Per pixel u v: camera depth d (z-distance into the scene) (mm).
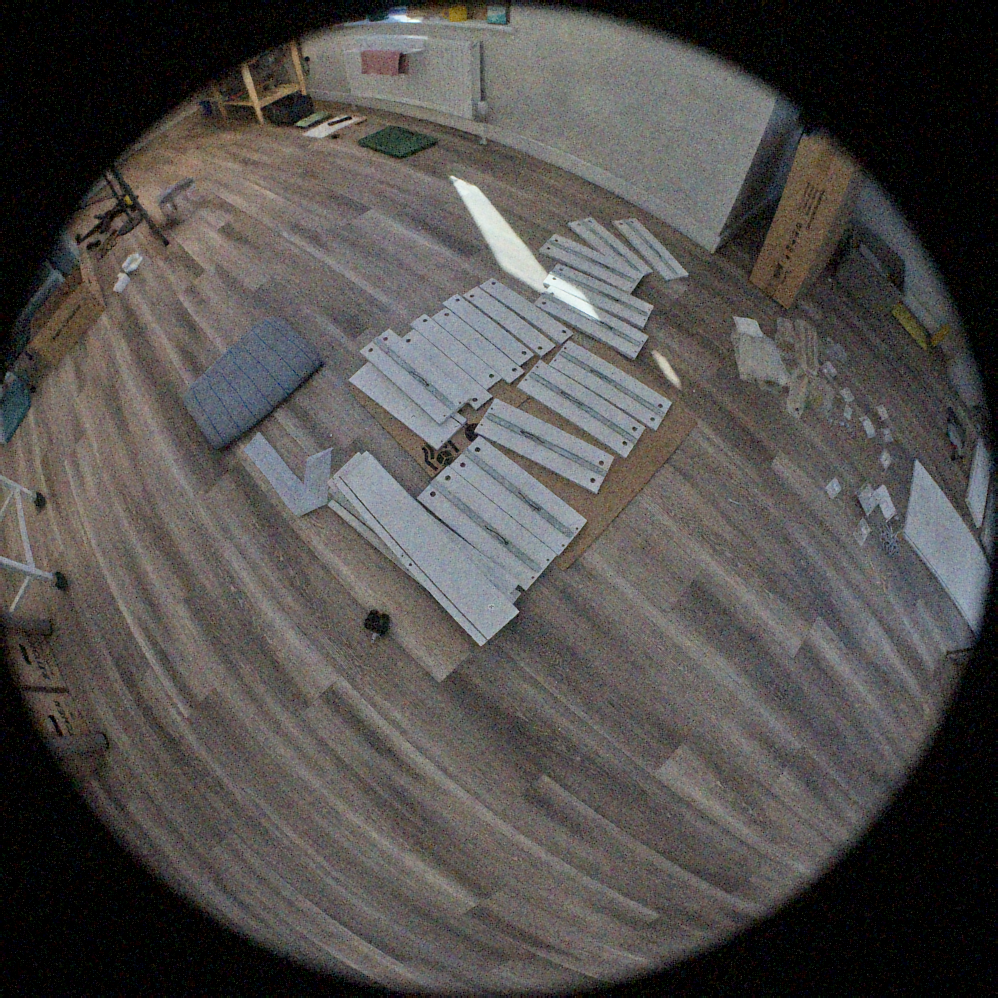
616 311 1371
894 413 1309
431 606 1118
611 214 1559
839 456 1244
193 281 1493
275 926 779
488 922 834
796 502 1195
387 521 1089
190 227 1638
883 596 1094
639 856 898
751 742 988
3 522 1170
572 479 1194
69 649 1033
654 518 1183
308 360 1284
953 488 1212
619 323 1355
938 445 1274
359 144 1777
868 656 1036
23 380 1270
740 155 1032
